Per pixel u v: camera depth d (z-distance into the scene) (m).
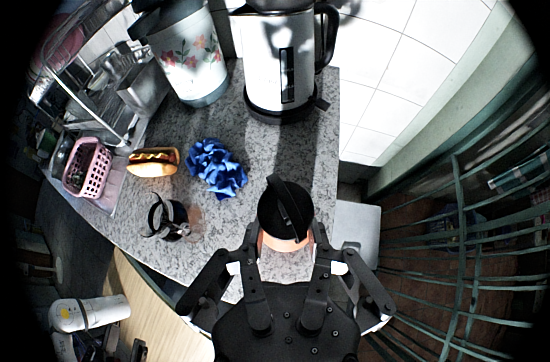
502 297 0.697
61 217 1.077
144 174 0.294
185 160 0.317
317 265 0.103
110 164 0.331
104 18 0.201
